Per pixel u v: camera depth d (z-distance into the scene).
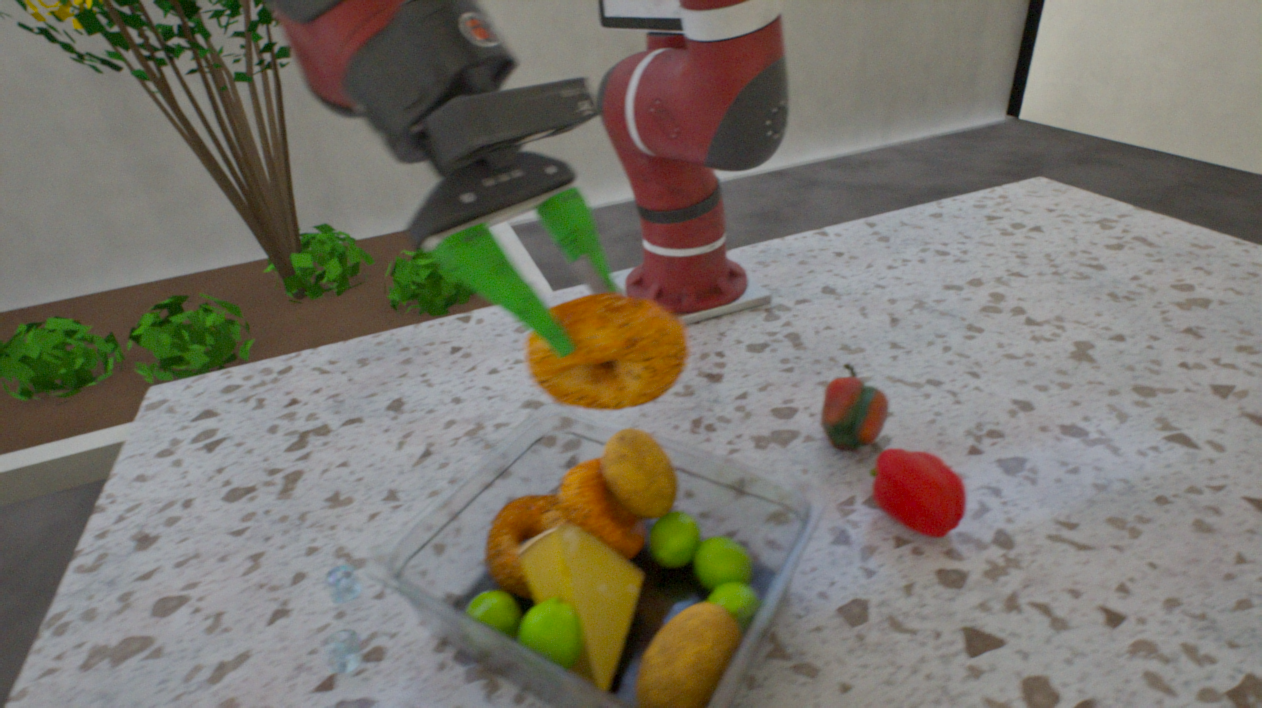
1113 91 4.016
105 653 0.633
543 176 0.455
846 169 4.049
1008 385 0.868
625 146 0.936
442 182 0.397
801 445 0.802
